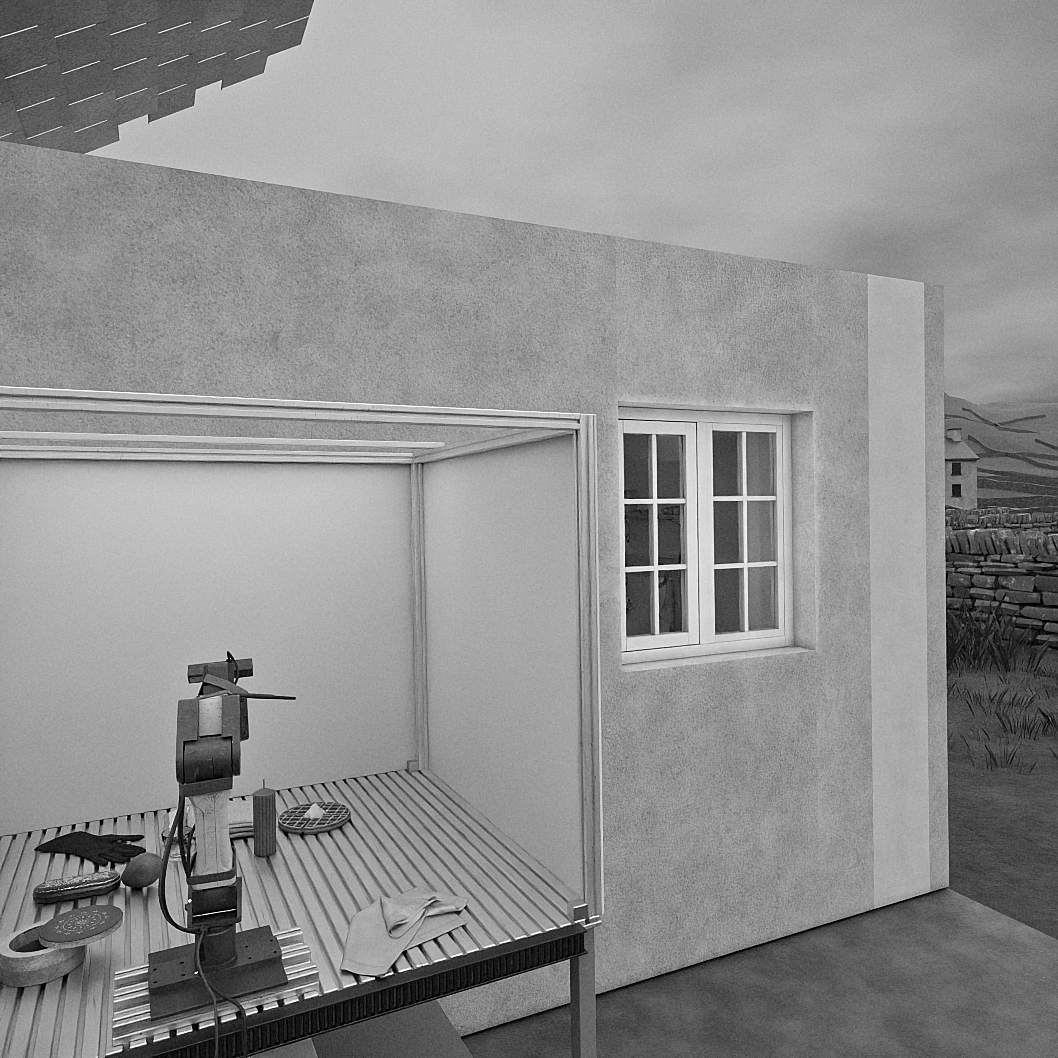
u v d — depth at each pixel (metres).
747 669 3.043
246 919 1.542
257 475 2.233
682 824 2.921
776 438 3.255
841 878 3.254
